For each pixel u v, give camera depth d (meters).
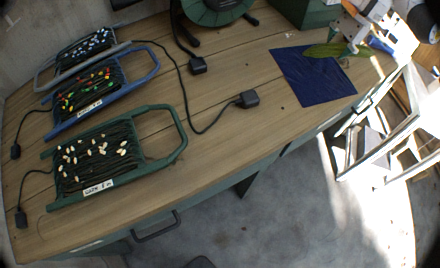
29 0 0.364
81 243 0.372
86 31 0.587
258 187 1.290
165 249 1.122
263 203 1.246
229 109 0.496
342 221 1.168
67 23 0.518
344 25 0.382
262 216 1.211
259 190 1.282
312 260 1.071
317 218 1.190
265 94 0.516
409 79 0.663
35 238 0.345
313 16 0.590
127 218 0.388
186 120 0.484
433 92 0.582
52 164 0.432
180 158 0.445
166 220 1.201
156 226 1.183
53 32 0.508
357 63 0.583
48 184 0.409
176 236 1.160
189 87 0.525
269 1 0.699
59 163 0.403
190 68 0.543
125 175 0.389
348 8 0.313
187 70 0.550
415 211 1.128
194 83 0.530
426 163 0.734
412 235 1.042
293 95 0.516
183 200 0.475
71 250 0.417
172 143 0.460
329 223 1.169
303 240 1.133
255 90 0.521
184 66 0.556
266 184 1.298
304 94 0.516
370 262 1.012
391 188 1.239
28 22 0.416
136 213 0.393
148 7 0.646
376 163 1.077
